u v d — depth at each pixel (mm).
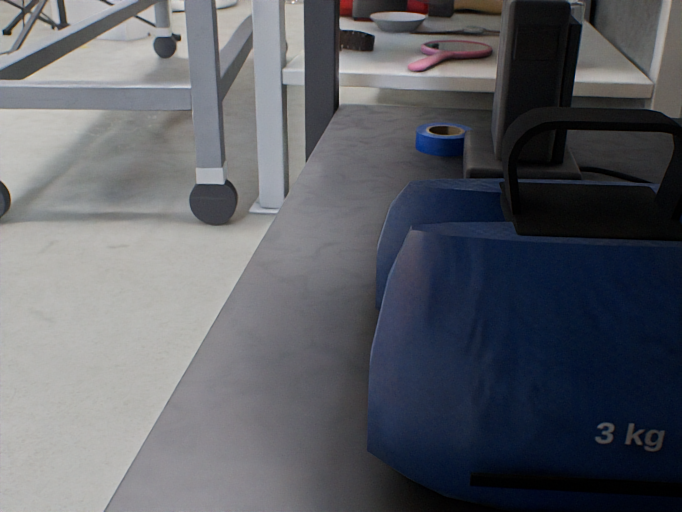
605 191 382
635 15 1608
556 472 301
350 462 356
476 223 345
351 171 739
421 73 1066
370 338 457
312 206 653
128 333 843
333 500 333
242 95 1873
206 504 330
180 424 381
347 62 1134
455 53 1157
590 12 2129
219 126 1056
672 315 307
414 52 1214
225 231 1105
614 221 346
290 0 3536
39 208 1180
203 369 425
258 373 422
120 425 696
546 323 308
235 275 975
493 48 1254
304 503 331
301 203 660
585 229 337
